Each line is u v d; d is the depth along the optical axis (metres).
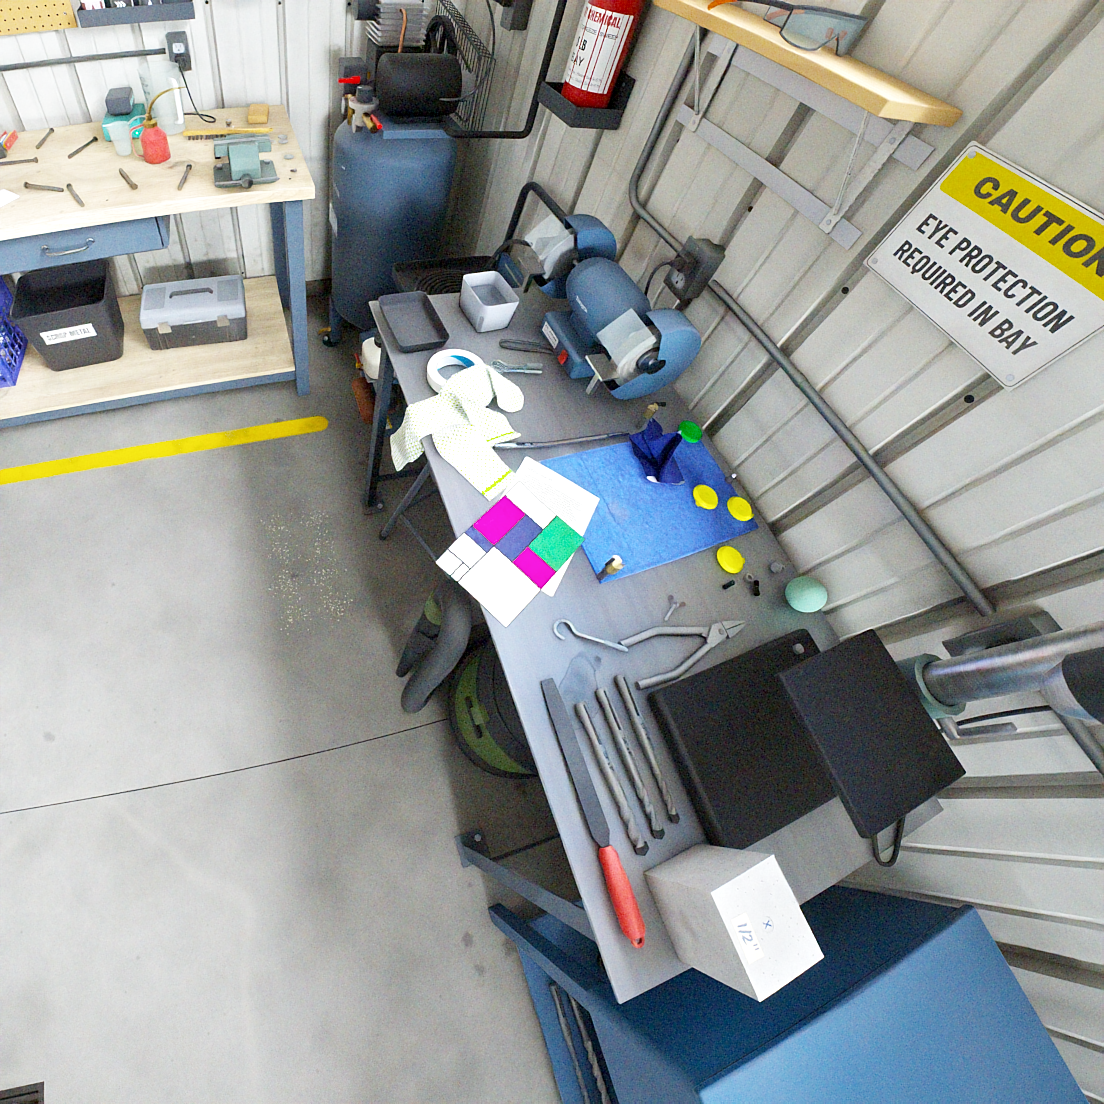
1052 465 0.444
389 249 1.670
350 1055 0.930
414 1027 0.966
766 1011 0.456
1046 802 0.461
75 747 1.266
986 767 0.522
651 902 0.515
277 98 1.625
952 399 0.539
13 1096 0.840
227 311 1.839
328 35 1.494
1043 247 0.420
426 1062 0.928
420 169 1.443
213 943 1.040
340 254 1.787
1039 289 0.430
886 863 0.528
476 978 1.026
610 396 0.988
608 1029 0.556
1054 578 0.460
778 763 0.577
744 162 0.747
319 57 1.545
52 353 1.748
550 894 0.681
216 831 1.183
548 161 1.291
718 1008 0.490
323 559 1.652
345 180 1.537
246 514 1.726
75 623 1.465
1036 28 0.386
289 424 1.955
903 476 0.602
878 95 0.438
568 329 1.013
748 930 0.403
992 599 0.522
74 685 1.360
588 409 0.963
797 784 0.562
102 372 1.846
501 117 1.464
